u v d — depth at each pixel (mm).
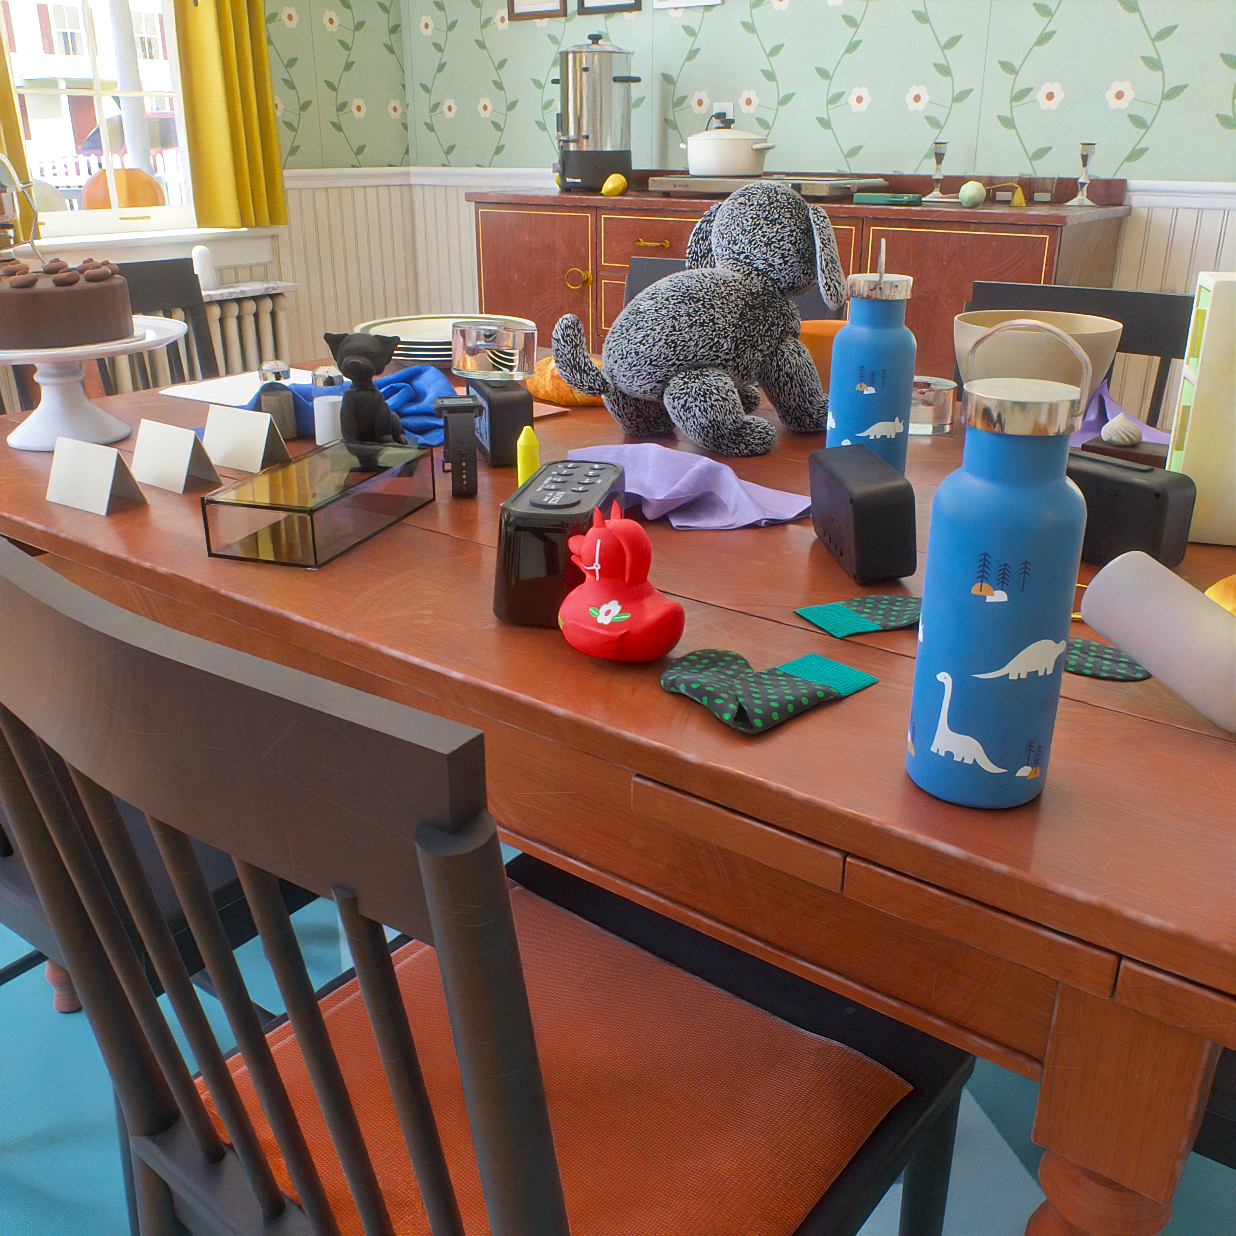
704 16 3369
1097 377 1270
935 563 551
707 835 634
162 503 1062
